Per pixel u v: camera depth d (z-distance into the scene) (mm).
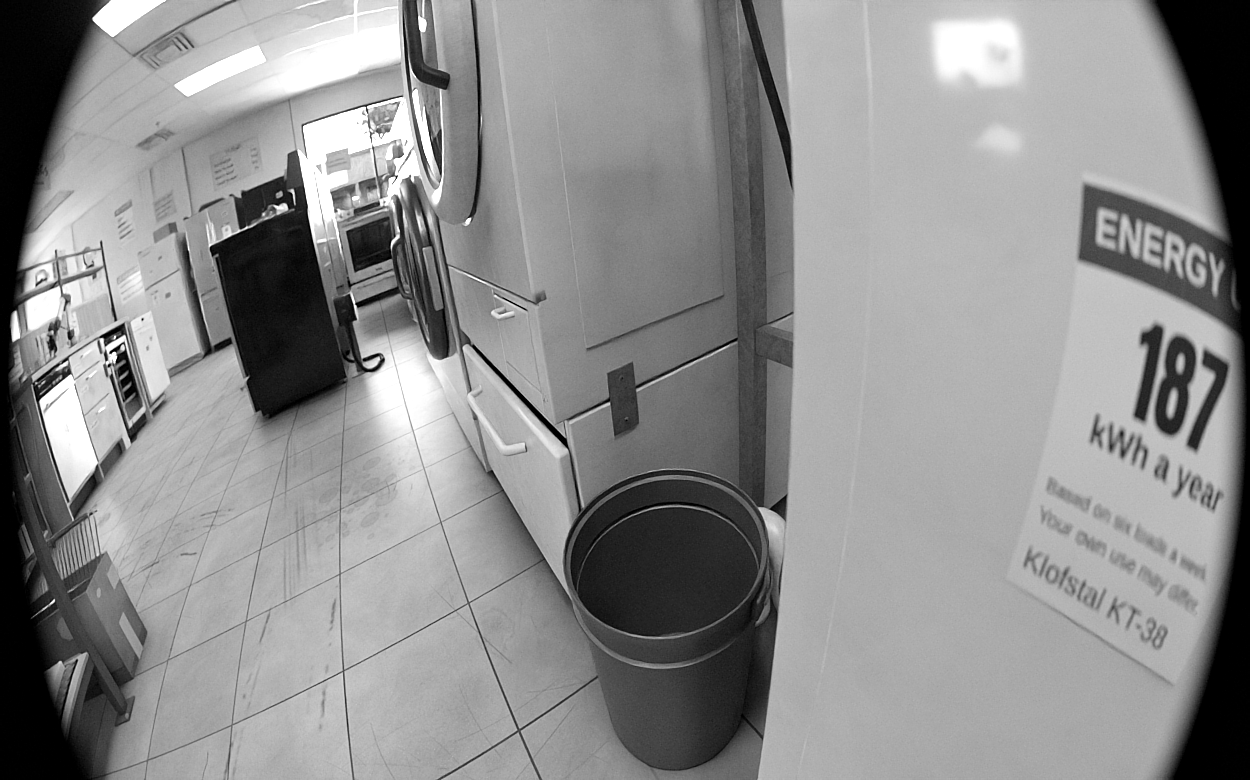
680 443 803
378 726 700
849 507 215
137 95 2307
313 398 2301
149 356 2982
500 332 785
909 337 164
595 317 639
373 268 4616
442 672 804
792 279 880
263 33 3122
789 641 289
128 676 660
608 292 641
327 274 2402
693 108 642
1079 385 104
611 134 579
